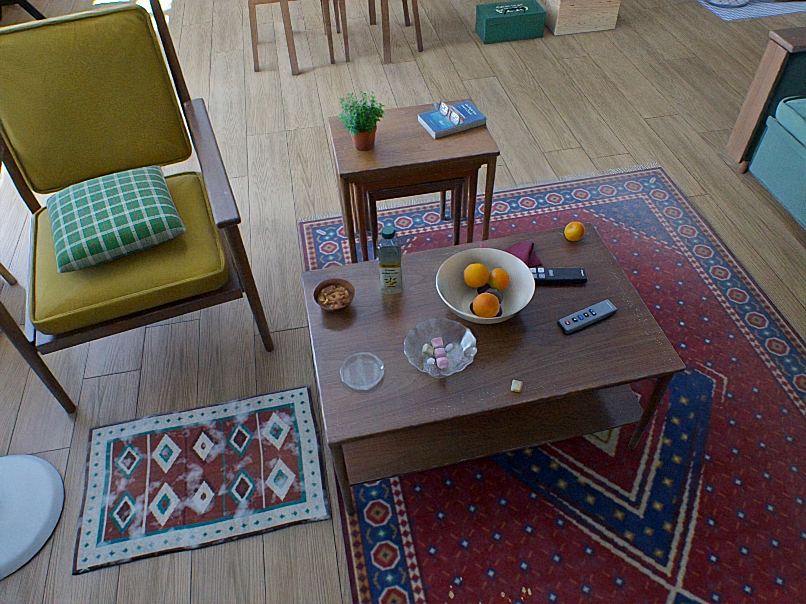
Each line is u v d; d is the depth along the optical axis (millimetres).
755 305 2169
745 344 2055
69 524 1718
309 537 1674
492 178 2047
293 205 2640
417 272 1726
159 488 1781
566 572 1583
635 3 3912
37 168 1997
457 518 1689
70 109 1932
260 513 1719
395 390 1464
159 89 1999
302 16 3933
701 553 1602
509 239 1806
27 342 1730
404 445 1678
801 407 1885
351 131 1890
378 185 2042
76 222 1764
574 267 1720
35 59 1824
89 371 2078
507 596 1549
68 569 1634
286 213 2605
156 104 2019
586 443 1829
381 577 1590
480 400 1437
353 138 1945
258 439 1880
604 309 1589
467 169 2033
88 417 1955
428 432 1702
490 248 1643
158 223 1775
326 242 2464
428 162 1932
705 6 3853
